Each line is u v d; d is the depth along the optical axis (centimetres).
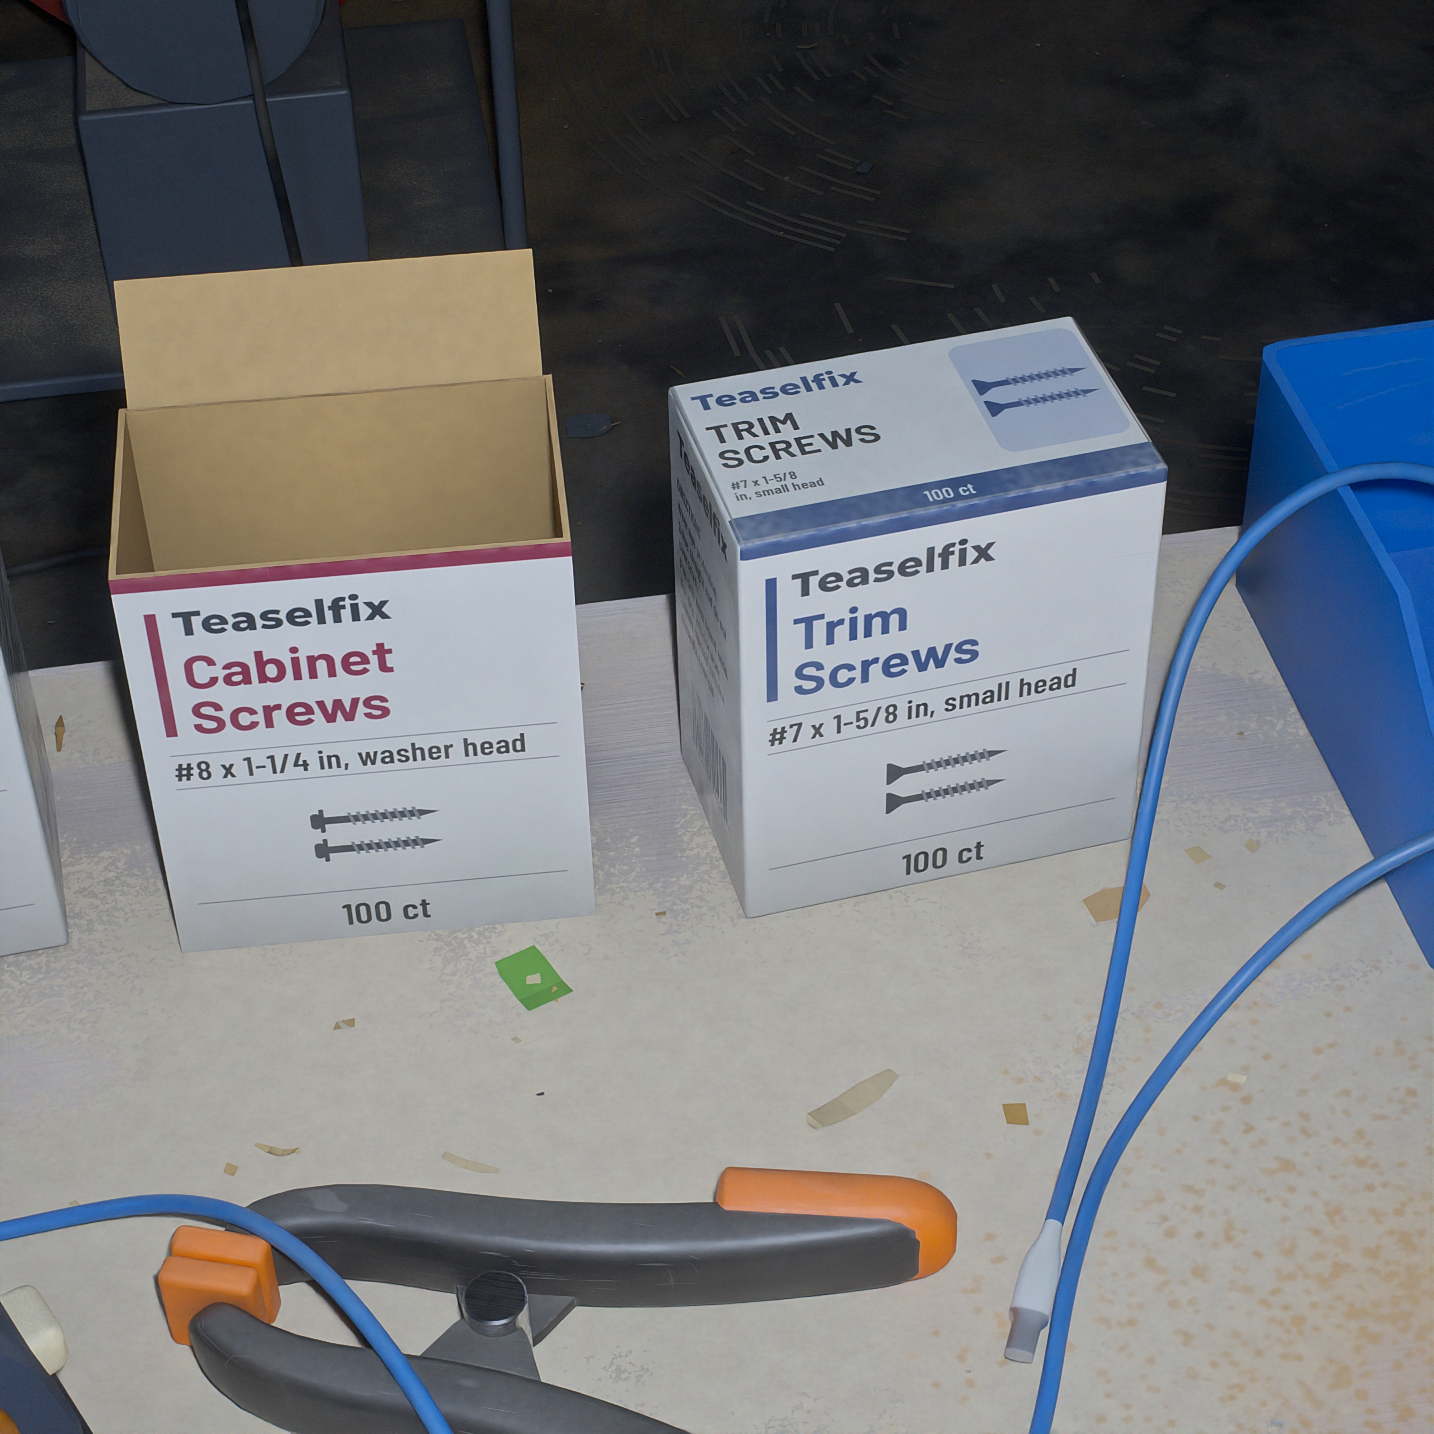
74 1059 68.5
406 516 70.5
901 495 64.9
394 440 69.0
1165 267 232.7
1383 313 227.6
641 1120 66.8
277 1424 60.4
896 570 65.3
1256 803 73.8
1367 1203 64.7
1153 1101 66.3
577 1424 58.3
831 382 68.0
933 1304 63.0
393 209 222.6
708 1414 61.1
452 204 223.0
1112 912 71.1
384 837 69.1
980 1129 66.4
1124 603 67.7
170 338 67.6
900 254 234.8
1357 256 233.2
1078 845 72.5
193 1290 60.9
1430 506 79.4
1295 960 69.9
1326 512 71.7
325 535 70.6
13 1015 69.5
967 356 68.6
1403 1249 63.7
